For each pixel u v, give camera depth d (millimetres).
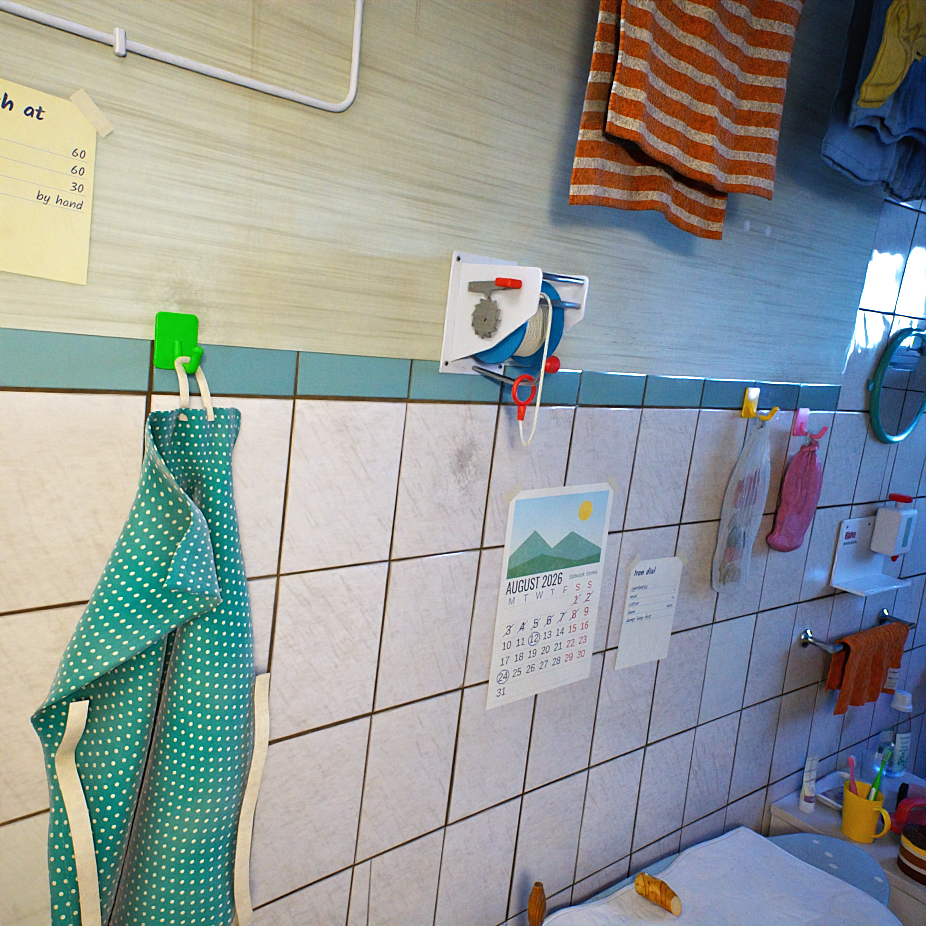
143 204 814
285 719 1039
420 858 1244
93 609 806
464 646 1216
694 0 969
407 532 1103
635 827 1607
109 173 791
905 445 2034
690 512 1523
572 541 1324
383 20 937
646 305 1325
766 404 1612
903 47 945
